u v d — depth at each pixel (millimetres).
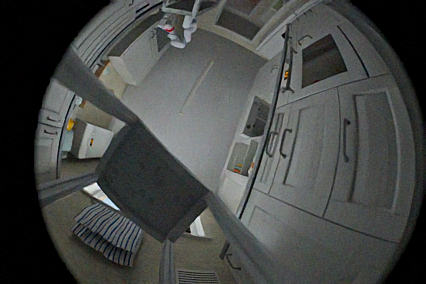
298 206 373
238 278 437
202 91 1909
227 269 545
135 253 338
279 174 522
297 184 421
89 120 797
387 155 127
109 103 167
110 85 944
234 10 1754
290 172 474
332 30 265
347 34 177
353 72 225
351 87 249
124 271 223
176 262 468
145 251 429
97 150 947
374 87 150
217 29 1742
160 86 1635
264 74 1795
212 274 462
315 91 427
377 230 98
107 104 163
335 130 316
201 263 538
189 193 475
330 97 348
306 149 425
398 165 88
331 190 283
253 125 1517
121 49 610
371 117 182
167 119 1735
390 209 85
